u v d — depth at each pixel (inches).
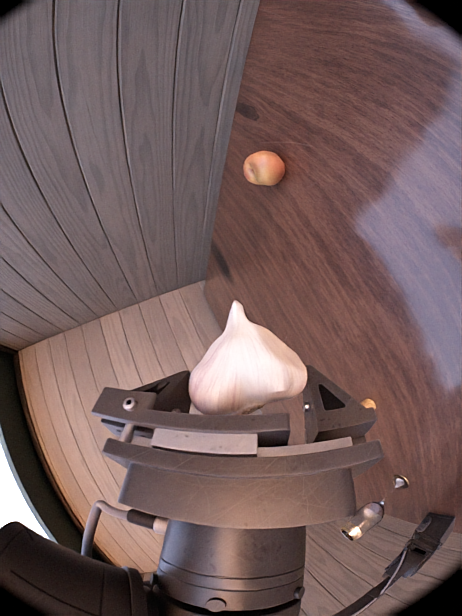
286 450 2.41
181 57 12.25
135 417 2.93
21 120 9.52
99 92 12.59
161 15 5.87
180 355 57.18
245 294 32.23
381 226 9.72
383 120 6.01
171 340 58.55
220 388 3.80
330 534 25.72
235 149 19.79
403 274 9.35
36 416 41.27
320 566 15.72
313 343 20.36
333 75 6.39
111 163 22.33
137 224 35.22
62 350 51.62
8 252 22.85
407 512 7.77
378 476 13.18
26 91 6.89
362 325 13.69
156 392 4.24
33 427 39.19
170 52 11.19
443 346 7.38
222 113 21.90
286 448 2.44
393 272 10.00
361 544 16.57
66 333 53.92
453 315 6.55
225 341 4.34
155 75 13.58
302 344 22.33
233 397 3.83
